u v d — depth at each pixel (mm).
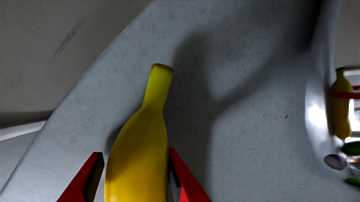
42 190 91
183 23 68
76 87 74
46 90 369
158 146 63
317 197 122
